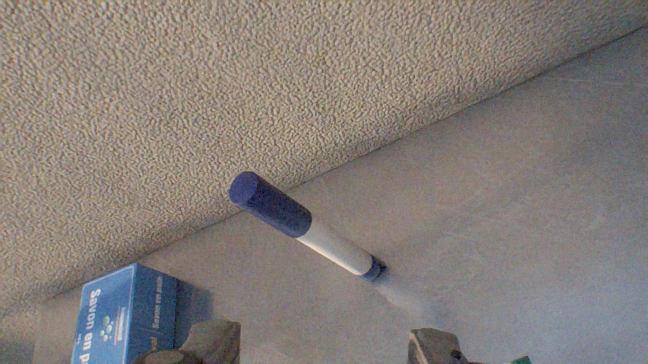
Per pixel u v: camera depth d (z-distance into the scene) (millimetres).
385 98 380
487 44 350
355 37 332
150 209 459
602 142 336
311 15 315
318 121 391
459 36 342
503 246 342
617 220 314
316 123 393
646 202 310
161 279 465
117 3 294
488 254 344
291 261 424
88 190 427
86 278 546
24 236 470
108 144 386
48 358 530
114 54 322
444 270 355
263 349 404
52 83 334
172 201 453
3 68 321
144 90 347
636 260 301
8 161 388
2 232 461
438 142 397
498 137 374
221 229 479
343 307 383
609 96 346
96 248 501
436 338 153
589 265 312
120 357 413
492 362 318
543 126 360
